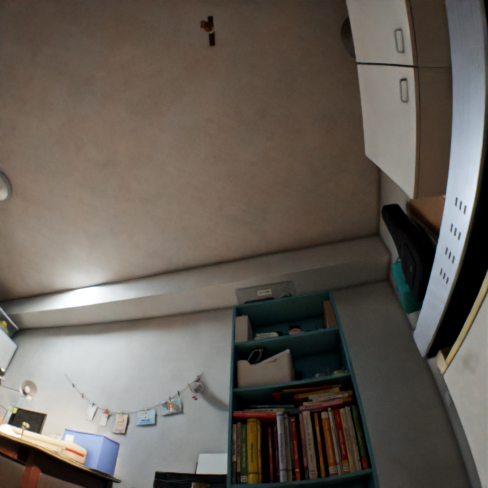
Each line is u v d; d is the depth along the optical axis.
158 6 1.236
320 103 1.669
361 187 2.044
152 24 1.308
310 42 1.420
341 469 0.876
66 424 1.669
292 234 2.300
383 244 2.192
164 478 1.058
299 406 1.264
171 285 2.363
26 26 1.130
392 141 1.029
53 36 1.236
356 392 1.124
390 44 0.754
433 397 1.376
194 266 2.486
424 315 0.401
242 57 1.484
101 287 2.566
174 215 2.169
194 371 1.949
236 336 1.540
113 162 1.873
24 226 2.160
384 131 1.078
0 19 1.022
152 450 1.481
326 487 0.971
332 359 1.524
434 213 1.284
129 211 2.131
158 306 2.398
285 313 1.760
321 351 1.559
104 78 1.493
